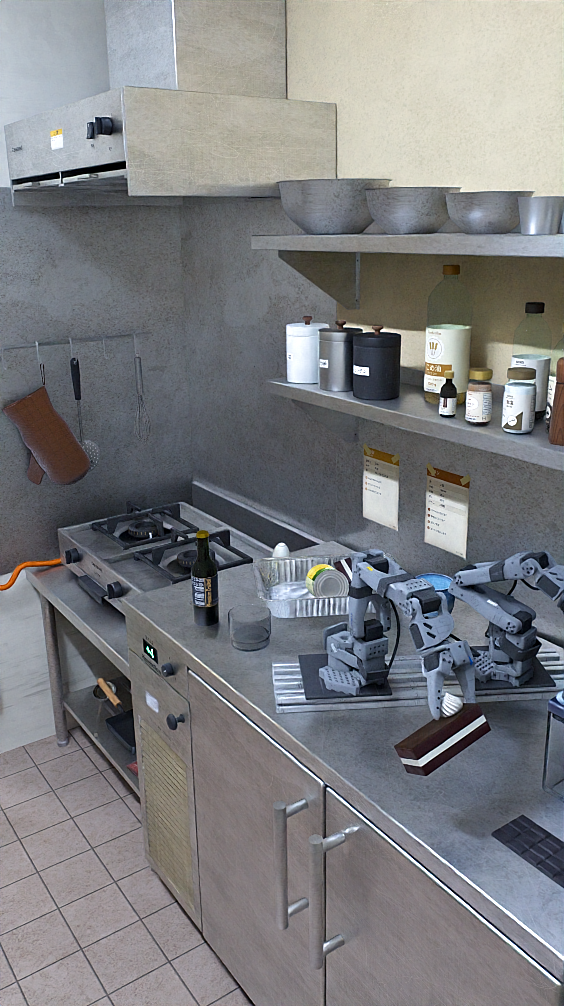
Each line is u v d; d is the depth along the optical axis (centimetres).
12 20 218.1
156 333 262.8
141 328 259.5
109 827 233.9
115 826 234.3
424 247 141.1
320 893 127.6
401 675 148.1
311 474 225.1
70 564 243.1
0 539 250.2
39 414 240.1
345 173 191.6
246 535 239.5
